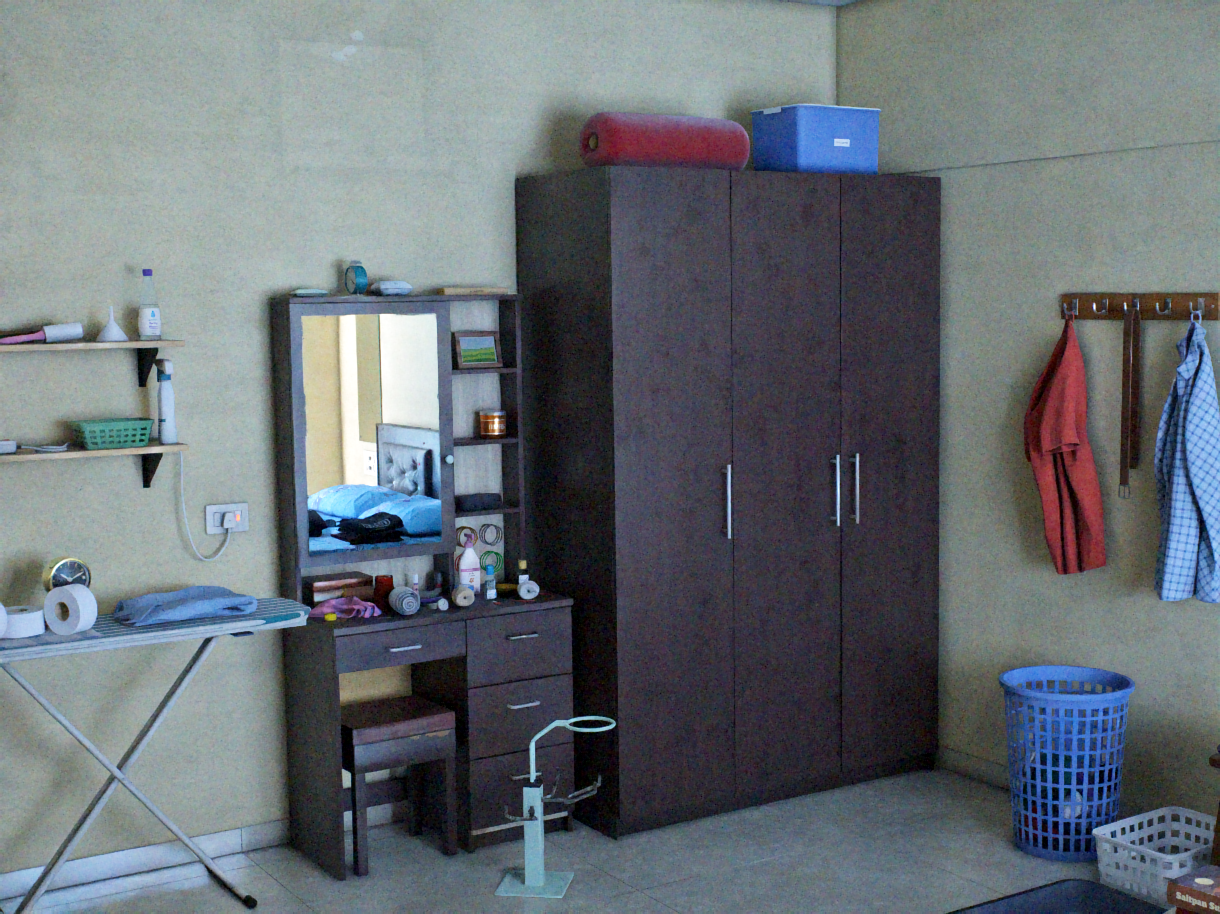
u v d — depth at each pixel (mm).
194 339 4890
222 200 4904
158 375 4757
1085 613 5264
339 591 5030
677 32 5723
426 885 4773
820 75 6073
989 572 5616
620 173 4939
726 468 5234
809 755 5508
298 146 5018
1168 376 4928
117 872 4880
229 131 4900
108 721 4839
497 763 5052
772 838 5137
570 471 5233
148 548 4864
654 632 5132
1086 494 5136
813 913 4511
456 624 4940
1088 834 5003
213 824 5036
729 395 5218
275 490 5062
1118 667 5163
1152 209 4938
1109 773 4963
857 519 5490
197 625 4506
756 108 5929
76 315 4702
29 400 4650
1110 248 5083
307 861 4992
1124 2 4966
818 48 6059
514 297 5269
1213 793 4887
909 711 5737
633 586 5077
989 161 5481
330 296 5110
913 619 5714
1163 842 4901
